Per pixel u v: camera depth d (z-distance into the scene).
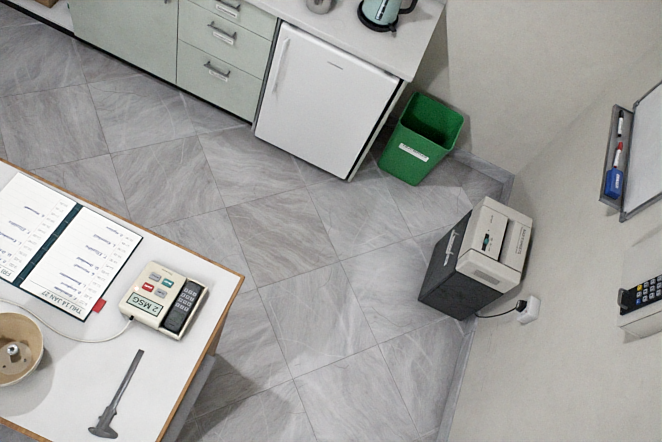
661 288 1.445
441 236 3.067
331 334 2.667
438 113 2.977
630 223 1.892
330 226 2.929
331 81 2.471
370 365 2.644
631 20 2.298
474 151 3.240
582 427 1.640
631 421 1.462
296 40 2.357
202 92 2.940
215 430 2.357
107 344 1.531
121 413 1.464
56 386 1.456
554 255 2.317
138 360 1.530
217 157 2.952
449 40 2.704
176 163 2.877
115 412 1.459
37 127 2.782
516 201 3.042
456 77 2.865
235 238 2.769
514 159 3.170
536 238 2.567
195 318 1.620
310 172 3.049
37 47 2.990
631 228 1.872
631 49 2.396
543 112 2.834
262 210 2.875
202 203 2.812
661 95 2.063
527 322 2.255
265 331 2.597
